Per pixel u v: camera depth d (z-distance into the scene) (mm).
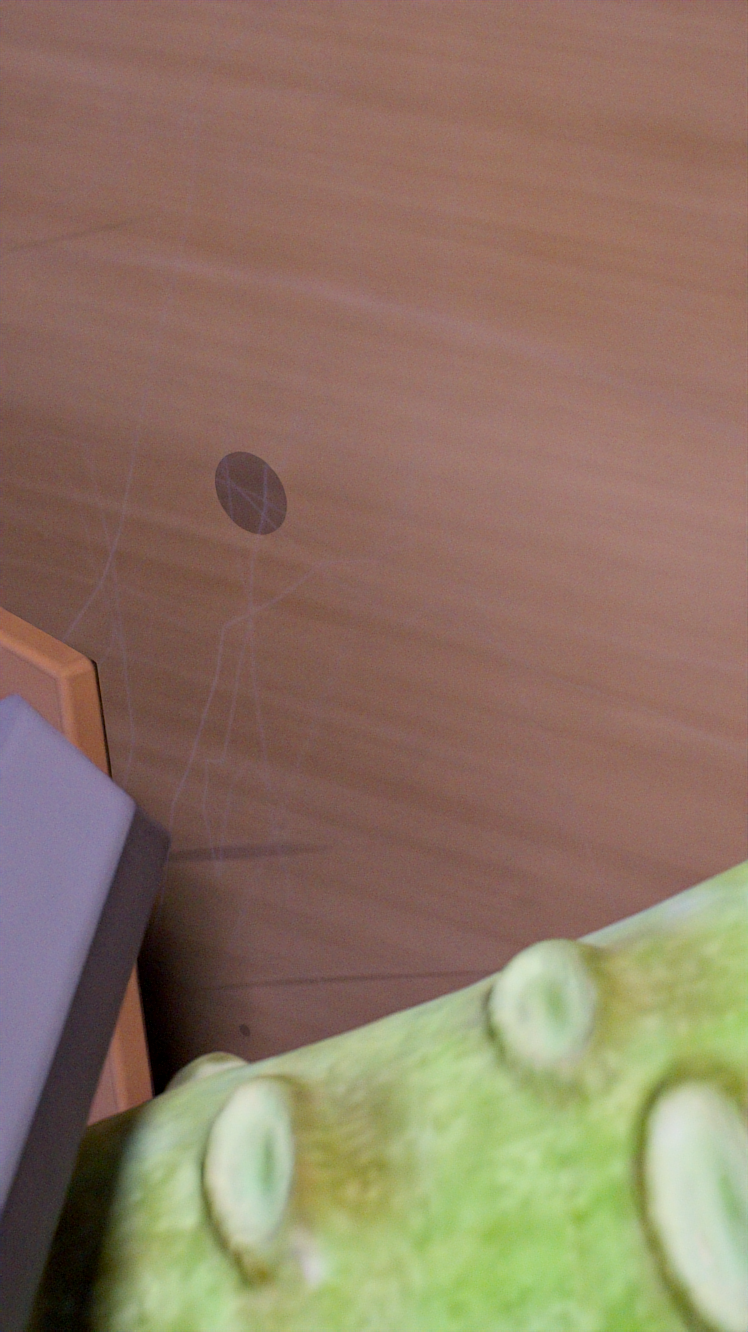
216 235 225
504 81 206
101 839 106
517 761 230
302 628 236
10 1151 88
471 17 206
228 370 229
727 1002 94
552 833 231
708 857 223
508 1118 95
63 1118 92
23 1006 94
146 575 242
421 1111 97
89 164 229
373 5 210
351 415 225
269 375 228
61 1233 102
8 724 107
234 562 237
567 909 233
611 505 216
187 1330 97
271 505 233
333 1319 94
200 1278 97
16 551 249
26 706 109
